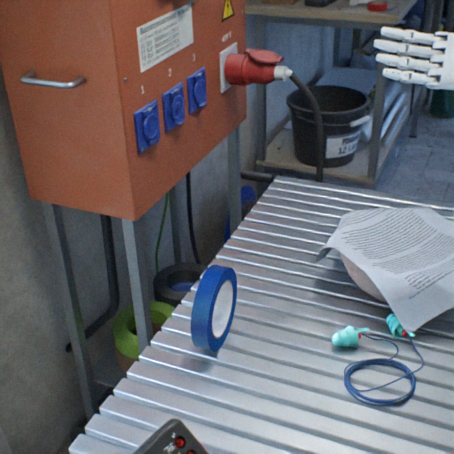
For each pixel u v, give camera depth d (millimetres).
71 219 1474
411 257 952
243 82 1379
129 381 839
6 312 1321
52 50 1033
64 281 1332
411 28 3810
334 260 1067
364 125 2681
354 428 761
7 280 1305
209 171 2166
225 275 857
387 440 744
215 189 2245
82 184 1154
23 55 1063
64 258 1304
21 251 1329
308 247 1104
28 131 1144
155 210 1853
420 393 806
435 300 875
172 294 1640
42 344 1459
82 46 1005
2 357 1336
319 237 1131
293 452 745
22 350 1395
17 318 1358
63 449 1612
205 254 2271
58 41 1019
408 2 2078
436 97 3428
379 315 940
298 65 2880
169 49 1142
